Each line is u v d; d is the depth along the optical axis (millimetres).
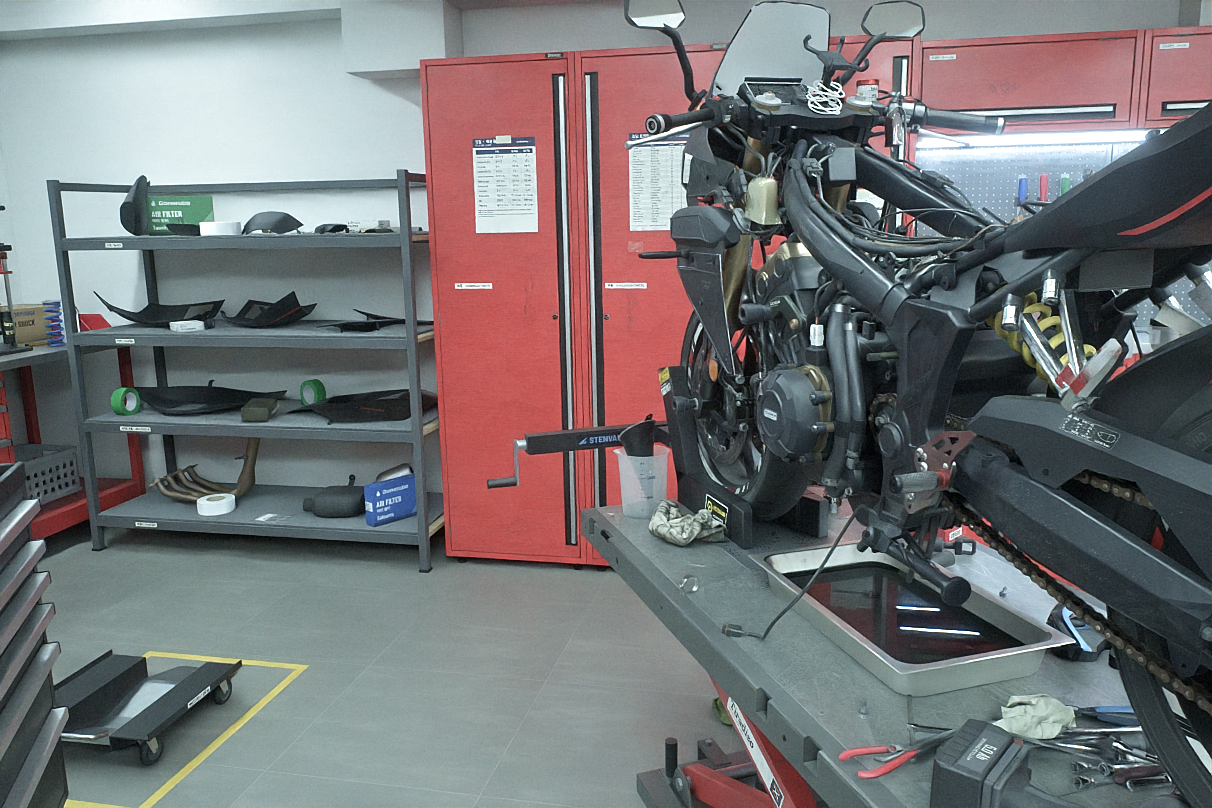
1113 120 3280
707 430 2439
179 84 4303
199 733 2668
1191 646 964
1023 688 1470
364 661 3086
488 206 3609
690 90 1988
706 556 2061
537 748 2563
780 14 1954
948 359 1295
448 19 3832
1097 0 3476
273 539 4286
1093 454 1087
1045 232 1136
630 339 3591
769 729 1453
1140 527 1096
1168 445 1015
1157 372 1162
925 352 1338
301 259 4339
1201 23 3240
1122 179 1012
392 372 4349
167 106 4336
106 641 3268
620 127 3450
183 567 3958
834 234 1534
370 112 4138
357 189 4218
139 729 2479
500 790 2378
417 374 3704
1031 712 1308
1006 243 1213
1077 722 1370
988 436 1255
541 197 3560
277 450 4553
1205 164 938
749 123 1835
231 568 3936
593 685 2901
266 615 3460
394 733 2650
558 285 3614
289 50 4163
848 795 1241
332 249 4297
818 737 1346
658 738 2601
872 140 3278
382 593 3645
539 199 3563
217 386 4556
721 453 2254
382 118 4132
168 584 3774
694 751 2535
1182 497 979
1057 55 3279
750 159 1869
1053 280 1134
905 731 1355
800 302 1645
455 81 3546
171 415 4124
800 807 1599
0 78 4490
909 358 1375
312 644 3216
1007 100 3338
